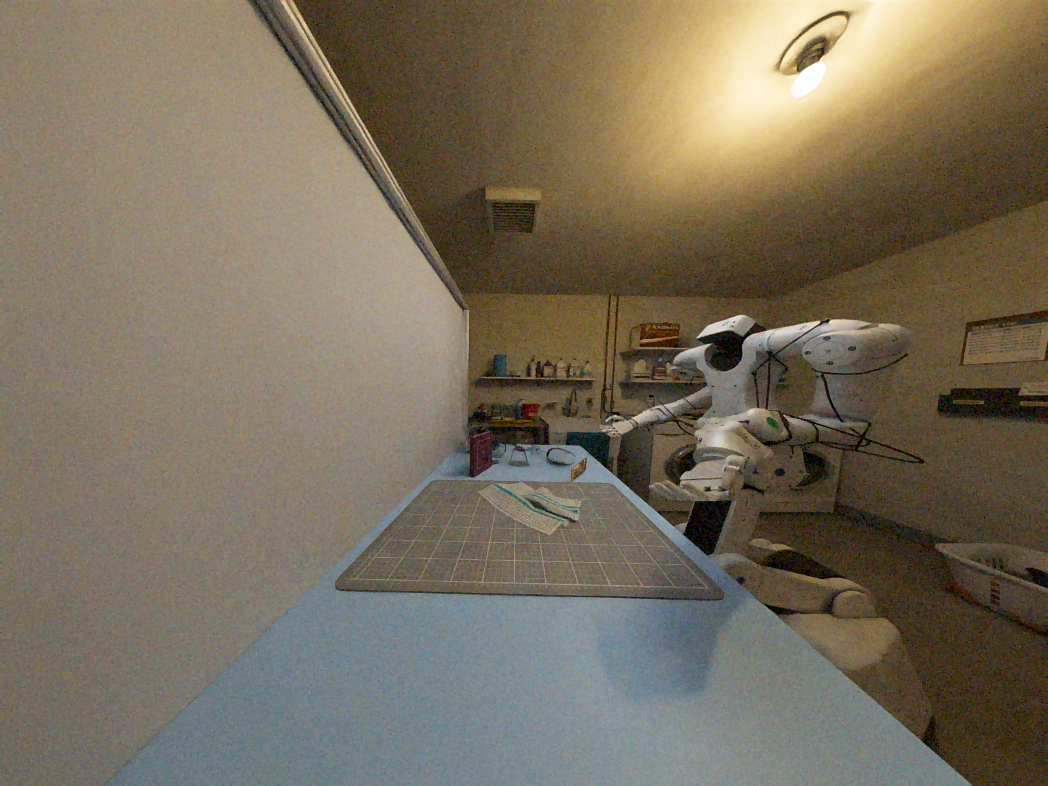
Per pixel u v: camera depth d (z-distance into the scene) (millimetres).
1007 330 1224
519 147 932
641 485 1906
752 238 1455
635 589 368
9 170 143
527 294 2338
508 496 634
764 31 626
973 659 826
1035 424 1158
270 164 290
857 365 465
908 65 686
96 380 174
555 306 2350
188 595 227
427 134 890
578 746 205
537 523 542
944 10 588
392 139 909
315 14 608
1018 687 748
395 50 671
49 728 160
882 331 446
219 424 247
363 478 484
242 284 264
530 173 1043
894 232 1384
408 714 224
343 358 419
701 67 697
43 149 153
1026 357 1178
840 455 1785
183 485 221
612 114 817
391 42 655
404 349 643
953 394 1373
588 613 329
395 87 753
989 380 1272
